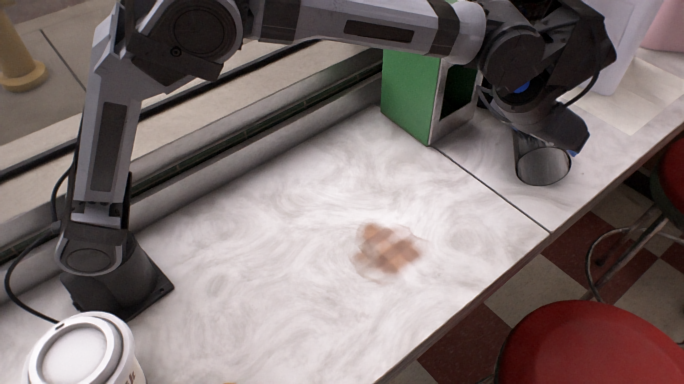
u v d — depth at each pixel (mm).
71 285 533
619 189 1926
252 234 669
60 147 638
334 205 701
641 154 759
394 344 564
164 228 678
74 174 517
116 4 392
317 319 586
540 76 497
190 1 329
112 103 393
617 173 734
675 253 1727
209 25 345
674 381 787
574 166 745
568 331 845
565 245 1756
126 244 559
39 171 622
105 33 364
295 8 369
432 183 726
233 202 707
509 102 508
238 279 623
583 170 739
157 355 559
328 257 643
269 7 364
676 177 1092
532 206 695
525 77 463
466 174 737
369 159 761
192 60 361
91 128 408
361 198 709
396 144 782
